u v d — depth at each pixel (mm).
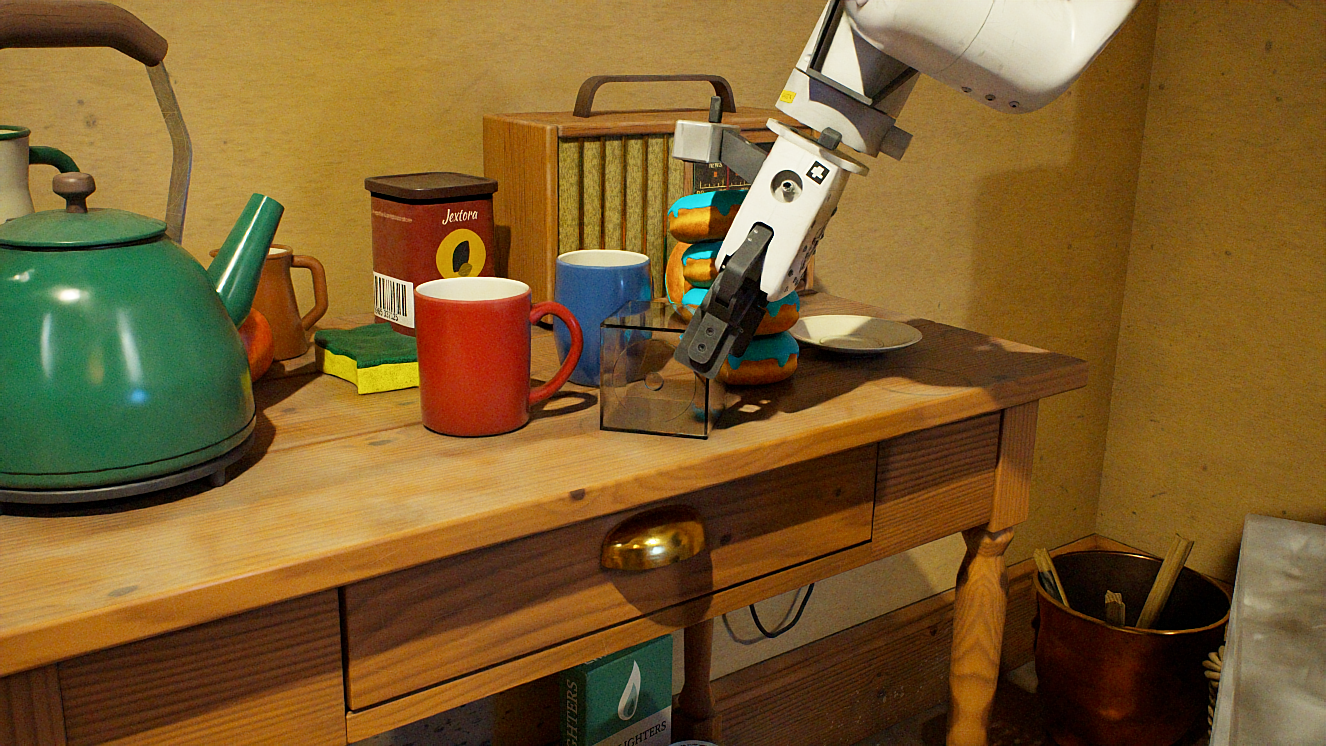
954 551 1914
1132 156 1959
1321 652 664
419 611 751
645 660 1368
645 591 860
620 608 849
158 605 623
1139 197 1986
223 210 1119
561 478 783
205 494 747
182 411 722
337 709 734
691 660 1503
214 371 742
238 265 834
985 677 1145
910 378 1015
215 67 1087
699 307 829
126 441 703
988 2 705
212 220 1115
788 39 1475
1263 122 1812
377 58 1174
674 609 883
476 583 771
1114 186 1948
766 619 1688
